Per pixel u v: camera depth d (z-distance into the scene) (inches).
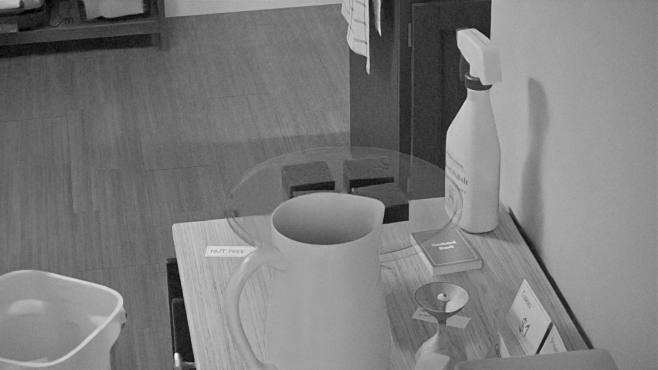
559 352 60.91
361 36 135.99
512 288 71.81
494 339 65.13
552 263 73.68
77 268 140.78
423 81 131.08
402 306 70.64
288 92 174.70
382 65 138.39
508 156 79.72
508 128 79.21
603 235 65.76
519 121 77.04
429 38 129.35
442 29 129.24
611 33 62.36
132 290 137.12
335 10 197.22
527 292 68.18
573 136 68.58
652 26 57.79
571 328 68.68
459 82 131.78
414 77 130.77
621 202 63.09
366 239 59.10
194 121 168.38
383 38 136.74
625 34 60.75
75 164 159.70
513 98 77.74
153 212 150.01
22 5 179.14
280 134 164.96
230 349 67.81
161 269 140.27
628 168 61.87
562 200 71.12
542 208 74.47
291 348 60.81
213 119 168.73
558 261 72.67
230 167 158.27
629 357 63.92
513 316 68.87
